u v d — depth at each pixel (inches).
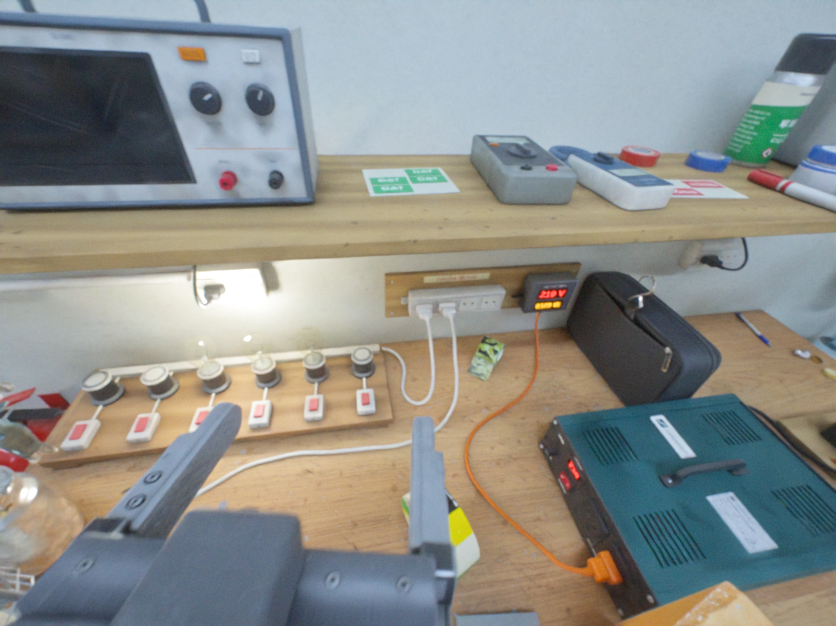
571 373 31.97
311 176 14.37
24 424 28.13
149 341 29.34
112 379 26.09
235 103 12.26
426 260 28.71
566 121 23.31
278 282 27.69
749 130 21.88
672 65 22.17
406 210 15.31
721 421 23.93
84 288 25.27
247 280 25.67
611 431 22.94
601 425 23.26
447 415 27.57
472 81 20.85
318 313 30.44
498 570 20.17
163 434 24.44
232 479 23.42
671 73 22.47
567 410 28.85
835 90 20.69
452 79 20.60
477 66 20.39
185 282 26.32
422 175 18.80
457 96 21.23
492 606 18.92
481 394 29.70
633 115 23.81
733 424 23.79
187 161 13.18
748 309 40.95
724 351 35.13
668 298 37.17
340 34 18.41
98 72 11.11
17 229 12.55
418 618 3.64
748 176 20.38
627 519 18.84
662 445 22.33
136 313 27.36
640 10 19.97
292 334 31.52
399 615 3.65
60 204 13.35
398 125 21.73
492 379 31.02
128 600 2.92
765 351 35.40
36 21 10.12
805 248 35.64
